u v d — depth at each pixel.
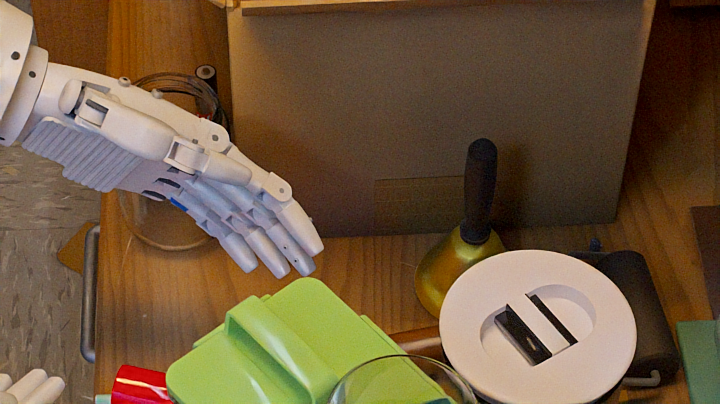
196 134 0.964
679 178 1.213
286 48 1.042
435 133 1.107
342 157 1.118
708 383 1.100
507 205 1.165
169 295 1.148
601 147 1.129
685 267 1.167
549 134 1.116
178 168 0.915
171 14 1.301
